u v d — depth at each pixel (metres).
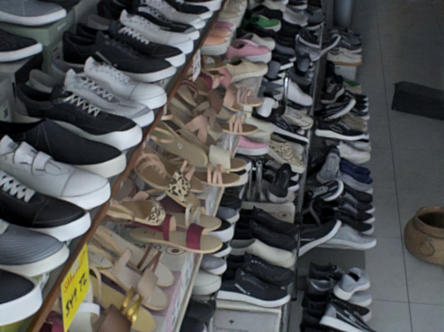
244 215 3.368
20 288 1.100
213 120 2.871
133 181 2.197
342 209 4.198
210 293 2.645
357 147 4.985
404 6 8.955
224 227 2.915
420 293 3.875
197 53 2.661
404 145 5.475
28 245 1.198
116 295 1.911
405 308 3.762
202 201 2.494
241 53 3.632
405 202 4.723
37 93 1.700
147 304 1.947
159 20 2.298
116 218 2.218
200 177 2.621
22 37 1.849
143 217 2.186
